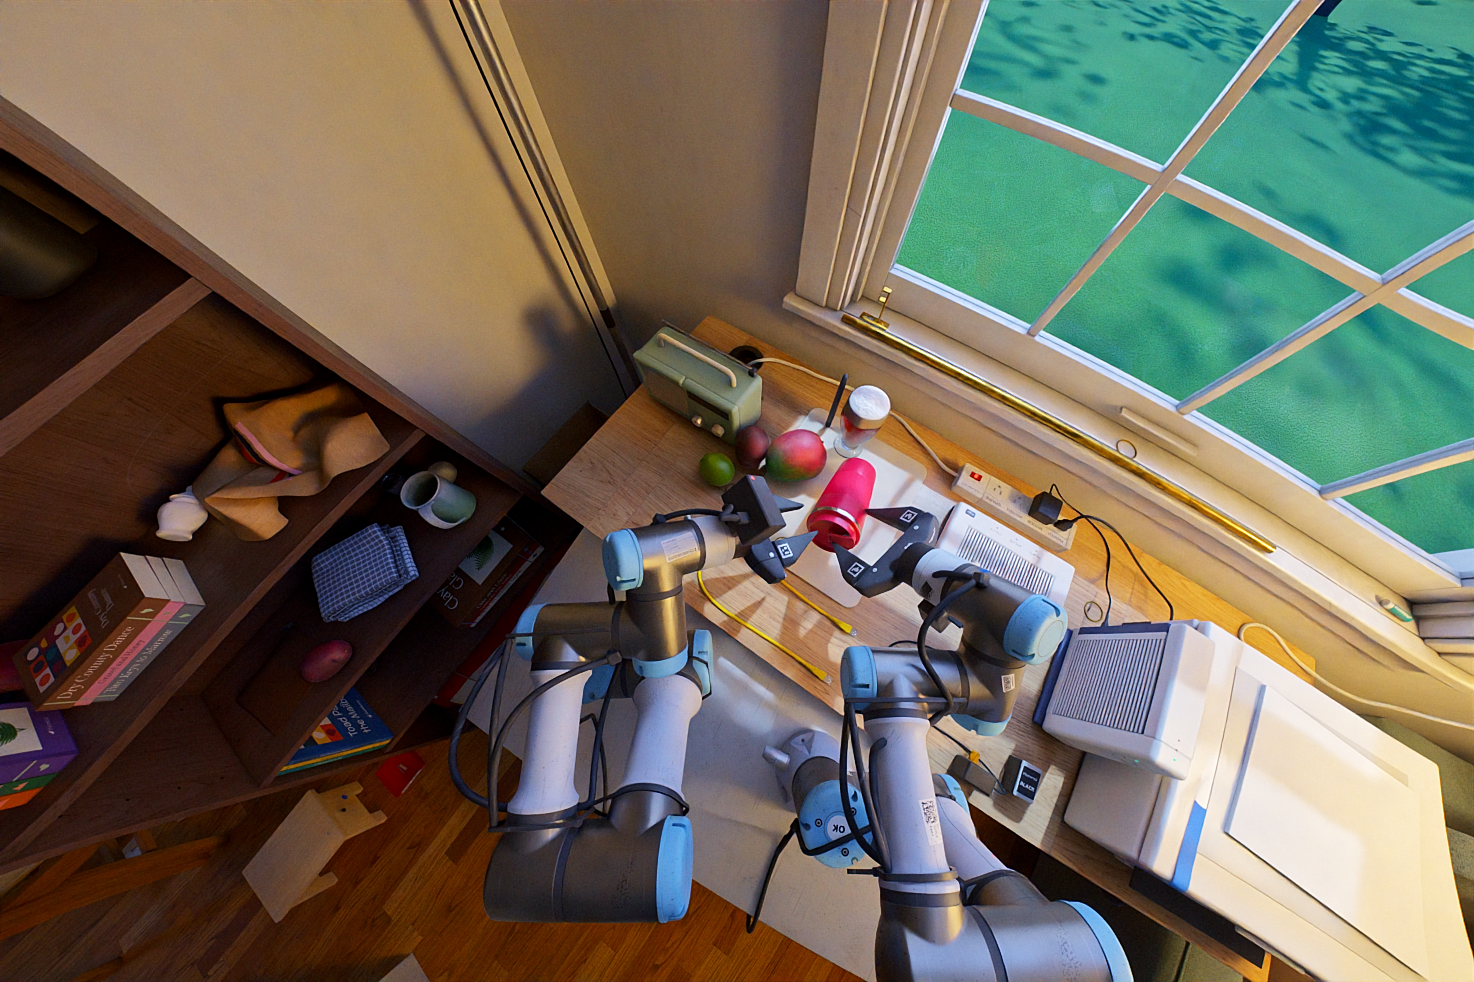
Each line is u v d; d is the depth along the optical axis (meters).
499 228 0.775
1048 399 0.622
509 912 0.269
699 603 0.656
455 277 0.755
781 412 0.804
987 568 0.634
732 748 0.620
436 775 1.166
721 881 0.547
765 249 0.692
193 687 0.652
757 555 0.457
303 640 0.709
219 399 0.516
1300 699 0.431
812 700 0.647
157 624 0.419
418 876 1.053
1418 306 0.288
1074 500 0.724
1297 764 0.396
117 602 0.394
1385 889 0.337
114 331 0.275
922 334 0.678
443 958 0.970
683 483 0.743
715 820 0.580
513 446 1.136
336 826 0.964
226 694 0.669
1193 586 0.649
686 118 0.566
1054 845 0.507
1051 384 0.623
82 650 0.371
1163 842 0.382
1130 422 0.585
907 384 0.755
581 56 0.570
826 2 0.365
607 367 1.308
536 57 0.614
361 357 0.686
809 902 0.534
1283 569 0.502
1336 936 0.328
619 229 0.884
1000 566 0.635
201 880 1.014
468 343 0.854
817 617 0.645
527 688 0.657
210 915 0.978
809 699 0.647
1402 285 0.286
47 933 0.943
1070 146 0.385
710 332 0.892
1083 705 0.512
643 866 0.283
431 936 0.991
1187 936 0.446
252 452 0.505
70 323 0.282
